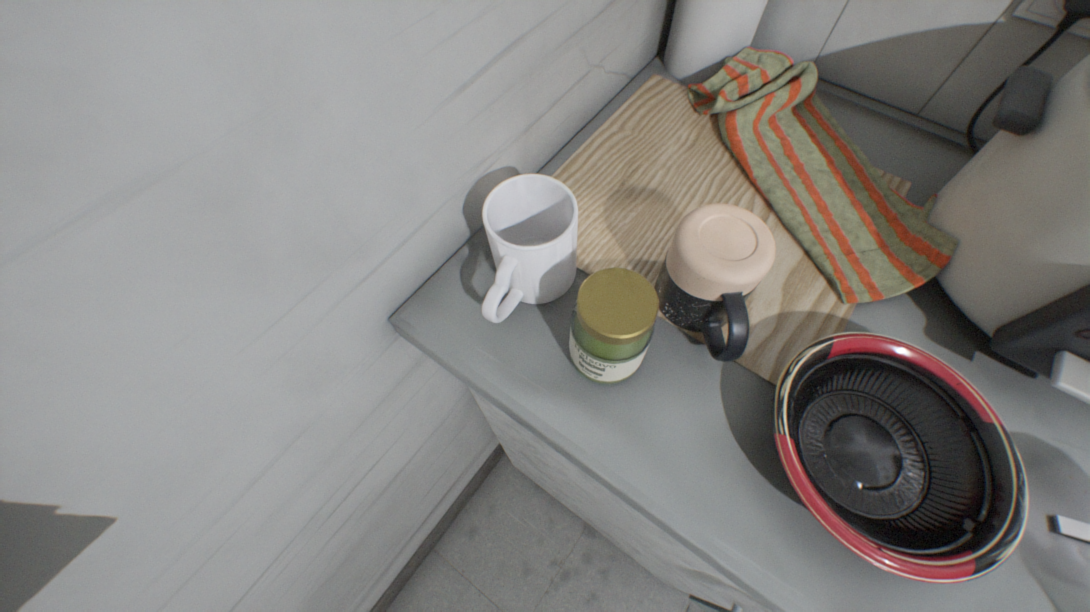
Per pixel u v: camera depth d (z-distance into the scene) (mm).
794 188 494
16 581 261
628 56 562
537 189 394
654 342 417
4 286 188
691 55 567
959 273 401
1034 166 337
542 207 416
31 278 194
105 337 231
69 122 178
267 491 419
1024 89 352
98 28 171
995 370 405
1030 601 321
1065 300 328
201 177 228
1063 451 371
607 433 376
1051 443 374
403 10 272
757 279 343
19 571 260
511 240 447
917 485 357
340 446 486
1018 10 448
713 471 362
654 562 805
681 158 529
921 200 503
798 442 366
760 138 534
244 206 255
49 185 183
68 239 197
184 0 187
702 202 496
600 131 550
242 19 207
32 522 251
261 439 373
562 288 424
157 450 294
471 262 459
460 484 1015
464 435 841
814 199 489
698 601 880
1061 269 328
